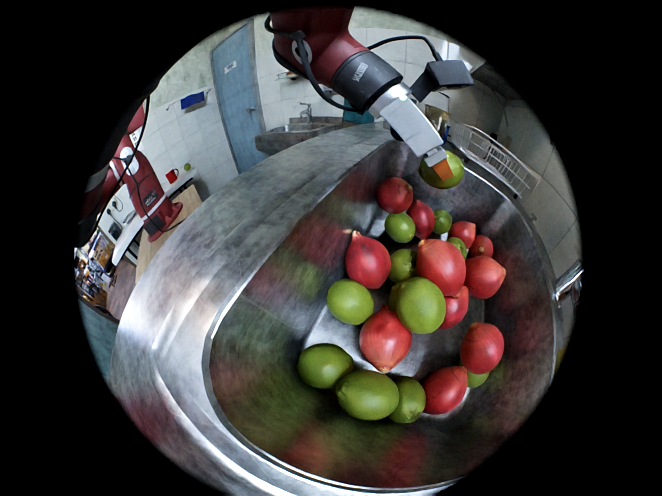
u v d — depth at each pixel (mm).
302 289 143
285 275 108
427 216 263
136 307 57
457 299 162
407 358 186
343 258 234
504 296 159
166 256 87
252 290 81
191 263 82
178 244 93
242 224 94
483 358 92
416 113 81
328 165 142
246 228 92
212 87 522
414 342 199
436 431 77
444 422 103
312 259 139
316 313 216
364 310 183
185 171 720
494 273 133
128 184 138
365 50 52
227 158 1286
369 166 184
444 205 302
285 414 70
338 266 225
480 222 260
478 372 94
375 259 196
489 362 84
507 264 173
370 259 196
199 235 97
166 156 630
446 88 61
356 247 207
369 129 307
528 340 64
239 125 926
